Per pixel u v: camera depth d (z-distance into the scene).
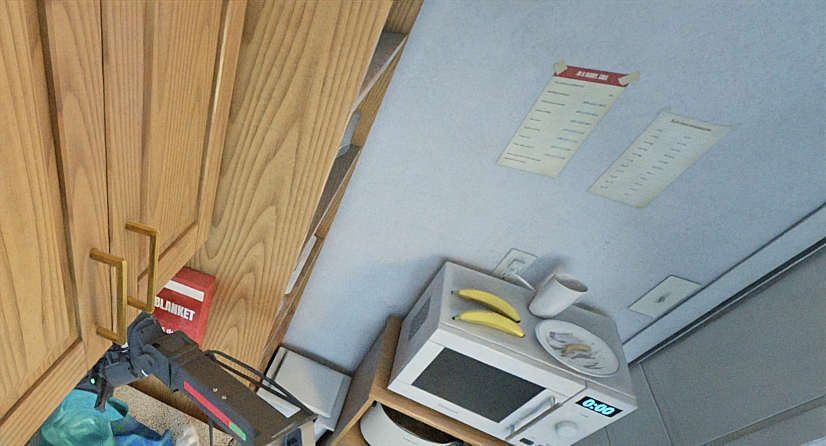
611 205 0.803
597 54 0.667
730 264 0.742
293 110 0.452
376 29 0.356
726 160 0.655
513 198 0.908
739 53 0.568
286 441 0.476
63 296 0.338
